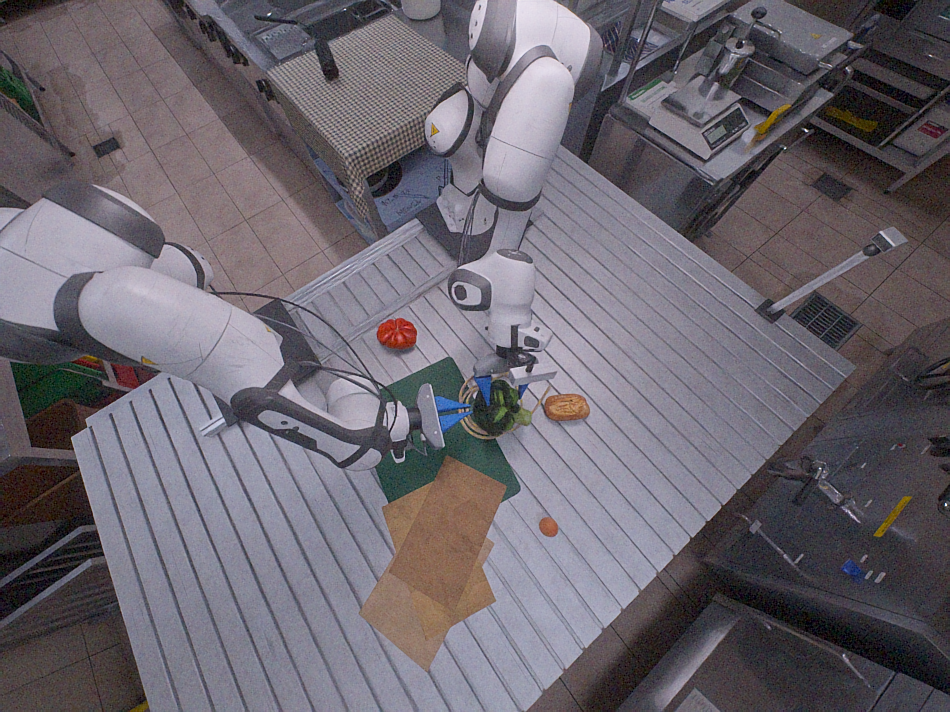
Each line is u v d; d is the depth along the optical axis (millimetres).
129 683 1446
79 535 1182
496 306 634
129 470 899
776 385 905
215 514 845
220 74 3116
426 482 850
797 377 911
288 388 445
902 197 2254
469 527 806
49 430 1411
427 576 772
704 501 809
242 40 1705
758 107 1366
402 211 1779
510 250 620
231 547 815
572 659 708
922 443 1114
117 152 2769
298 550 807
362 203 1507
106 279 332
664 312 1001
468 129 762
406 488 847
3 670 1173
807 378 909
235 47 1880
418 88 1472
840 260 2094
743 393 901
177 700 716
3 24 3633
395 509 828
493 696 692
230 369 403
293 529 835
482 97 674
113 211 362
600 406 904
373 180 1867
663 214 1463
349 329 990
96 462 906
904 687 741
